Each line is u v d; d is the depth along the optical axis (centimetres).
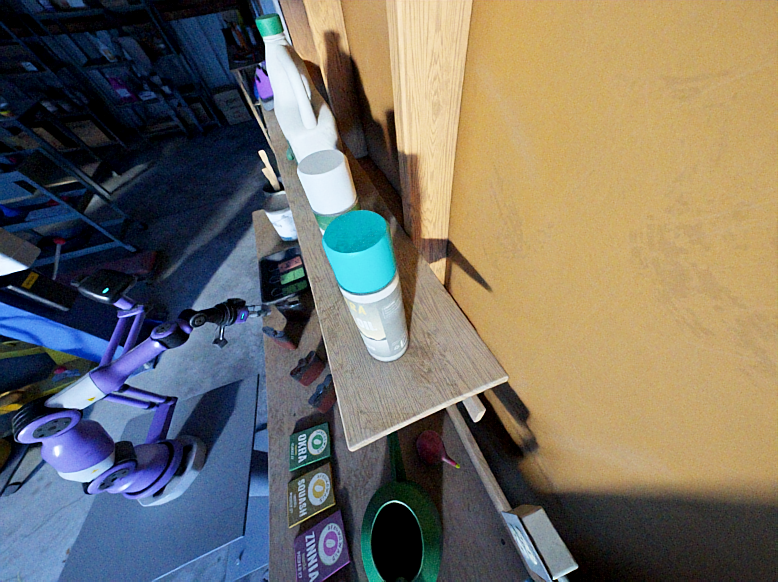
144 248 302.6
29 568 150.9
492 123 34.1
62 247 288.1
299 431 80.9
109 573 76.4
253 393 96.7
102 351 196.3
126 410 189.6
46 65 410.7
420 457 72.3
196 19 463.4
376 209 60.8
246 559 133.5
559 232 30.3
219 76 509.1
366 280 23.0
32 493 170.4
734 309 20.7
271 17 50.0
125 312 85.5
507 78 30.2
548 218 31.0
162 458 77.4
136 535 79.6
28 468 179.1
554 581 71.6
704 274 21.2
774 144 17.0
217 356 203.1
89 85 479.9
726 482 26.7
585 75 23.4
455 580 60.2
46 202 284.4
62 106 442.4
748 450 24.0
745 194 18.3
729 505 27.5
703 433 26.3
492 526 63.6
